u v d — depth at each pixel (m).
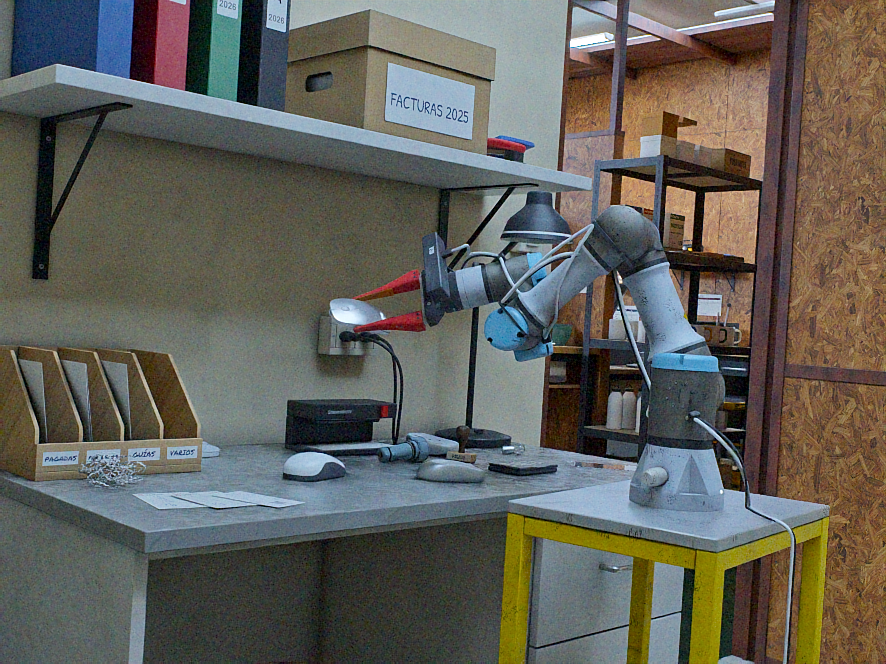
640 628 1.701
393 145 1.782
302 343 2.047
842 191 3.107
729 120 7.580
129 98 1.461
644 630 1.701
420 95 1.839
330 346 2.041
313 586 2.056
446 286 1.633
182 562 1.857
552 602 1.693
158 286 1.832
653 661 1.893
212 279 1.904
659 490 1.432
